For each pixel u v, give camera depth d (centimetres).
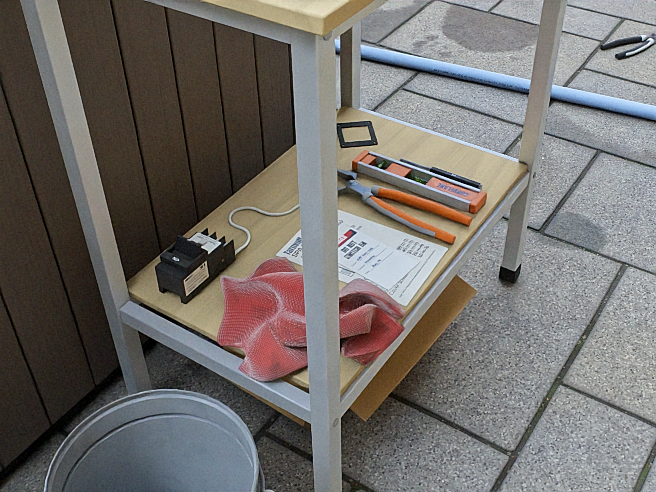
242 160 146.6
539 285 155.6
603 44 225.1
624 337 145.3
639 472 124.4
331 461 106.4
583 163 185.5
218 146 139.0
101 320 129.2
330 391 97.5
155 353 144.2
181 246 114.9
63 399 128.2
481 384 137.7
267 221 128.6
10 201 105.3
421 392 136.7
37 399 123.1
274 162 140.7
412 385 137.8
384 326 108.1
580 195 176.7
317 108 71.9
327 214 80.4
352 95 152.6
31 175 106.9
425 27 238.1
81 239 118.9
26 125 103.1
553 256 161.8
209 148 137.1
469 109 204.3
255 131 146.8
